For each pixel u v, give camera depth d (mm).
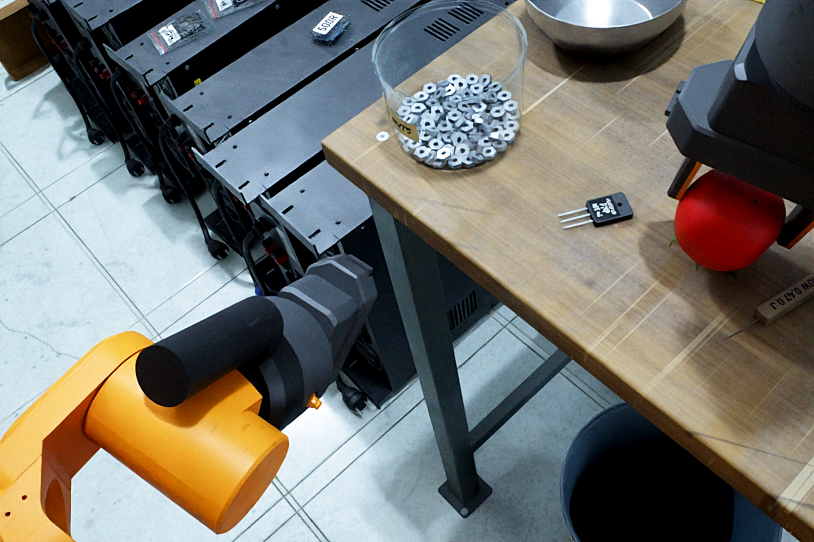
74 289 1648
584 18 637
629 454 1133
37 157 1914
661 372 447
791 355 442
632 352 457
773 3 323
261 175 1090
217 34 1293
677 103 398
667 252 494
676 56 598
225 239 1637
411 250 683
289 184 1094
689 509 1192
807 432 415
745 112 365
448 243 526
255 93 1195
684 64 591
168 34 1299
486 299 1406
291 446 1365
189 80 1289
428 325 791
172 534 1302
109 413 410
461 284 1304
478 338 1439
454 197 546
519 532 1224
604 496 1232
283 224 1030
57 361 1544
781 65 322
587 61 609
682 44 605
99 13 1385
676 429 436
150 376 392
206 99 1204
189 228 1703
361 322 595
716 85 398
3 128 2000
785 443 413
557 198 533
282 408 473
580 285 489
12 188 1861
